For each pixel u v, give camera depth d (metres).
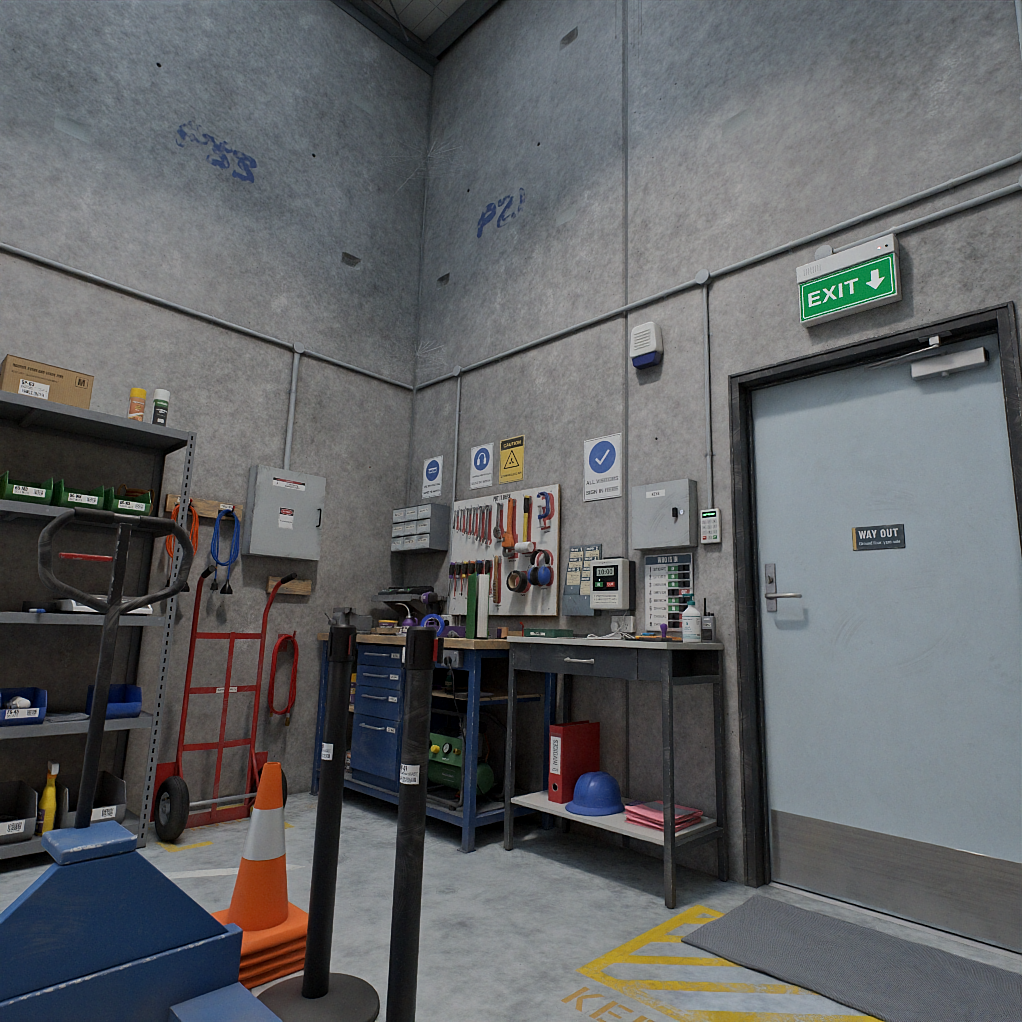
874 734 2.438
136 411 3.034
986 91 2.414
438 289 4.674
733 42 3.221
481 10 4.694
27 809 2.671
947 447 2.412
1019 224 2.279
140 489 3.207
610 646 2.650
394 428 4.526
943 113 2.504
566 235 3.835
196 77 3.790
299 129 4.241
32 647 2.963
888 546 2.495
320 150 4.338
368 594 4.237
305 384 4.075
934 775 2.292
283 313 4.020
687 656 2.836
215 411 3.659
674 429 3.121
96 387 3.254
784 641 2.714
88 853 1.441
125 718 2.823
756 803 2.622
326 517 4.080
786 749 2.646
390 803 3.604
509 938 2.072
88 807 1.571
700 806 2.757
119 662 3.199
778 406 2.883
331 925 1.679
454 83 4.917
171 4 3.733
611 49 3.806
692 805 2.782
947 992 1.833
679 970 1.909
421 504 4.168
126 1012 1.453
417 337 4.751
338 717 1.751
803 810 2.569
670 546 2.963
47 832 1.524
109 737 3.137
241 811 3.252
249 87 4.021
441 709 3.522
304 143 4.256
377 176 4.656
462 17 4.788
